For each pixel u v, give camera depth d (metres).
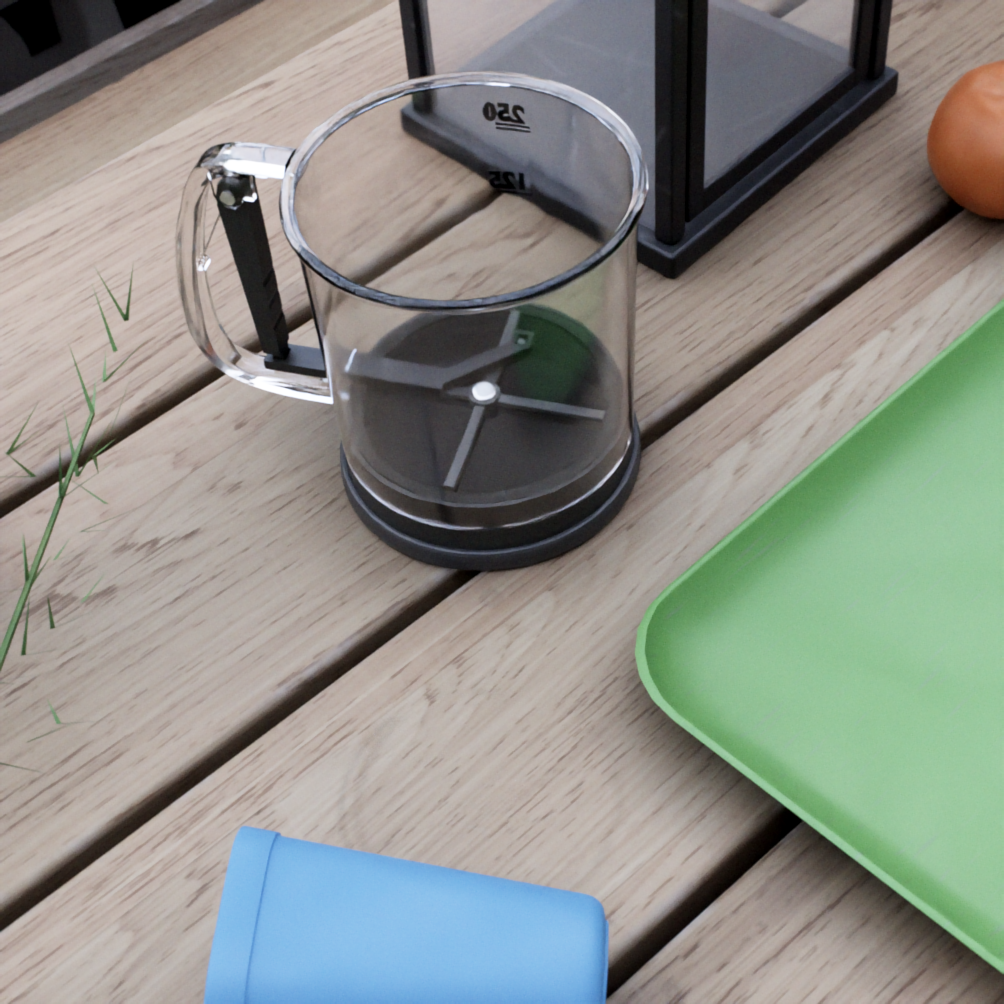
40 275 0.721
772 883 0.524
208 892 0.535
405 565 0.611
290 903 0.461
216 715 0.576
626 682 0.574
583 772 0.553
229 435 0.656
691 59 0.635
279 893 0.463
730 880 0.544
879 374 0.655
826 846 0.531
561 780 0.552
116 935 0.528
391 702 0.575
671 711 0.539
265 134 0.771
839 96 0.733
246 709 0.577
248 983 0.448
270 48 1.318
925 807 0.532
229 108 0.785
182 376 0.678
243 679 0.585
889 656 0.568
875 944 0.510
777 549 0.592
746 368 0.674
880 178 0.725
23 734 0.576
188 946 0.524
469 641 0.589
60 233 0.737
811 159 0.730
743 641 0.575
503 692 0.575
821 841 0.532
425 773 0.557
